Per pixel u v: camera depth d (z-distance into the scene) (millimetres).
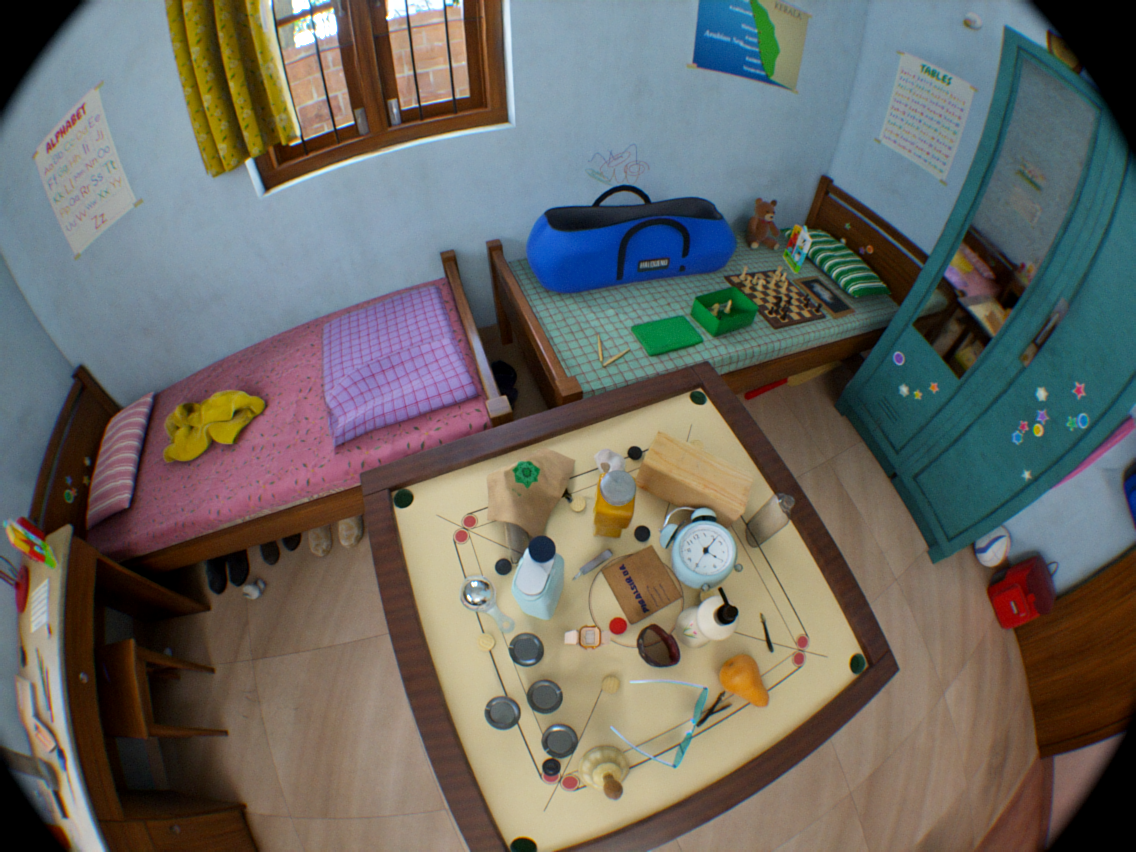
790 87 1083
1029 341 559
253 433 998
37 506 478
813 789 737
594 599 649
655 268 1299
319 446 970
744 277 1371
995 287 634
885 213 1315
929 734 726
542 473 739
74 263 552
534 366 1267
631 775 473
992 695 703
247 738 808
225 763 723
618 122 1147
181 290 959
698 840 700
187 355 1161
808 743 453
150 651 649
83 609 427
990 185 492
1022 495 663
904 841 463
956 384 905
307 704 927
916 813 528
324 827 674
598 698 553
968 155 705
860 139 1221
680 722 521
